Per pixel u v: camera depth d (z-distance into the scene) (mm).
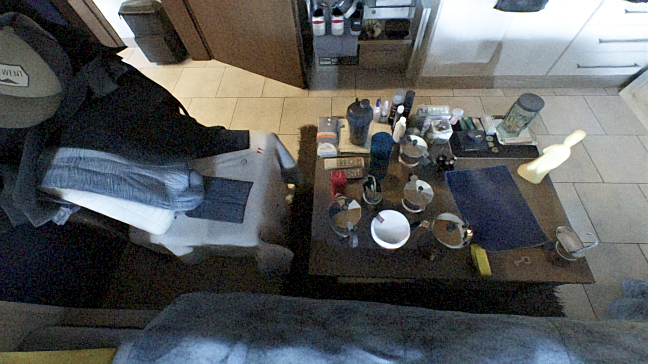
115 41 2268
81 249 1114
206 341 695
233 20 1750
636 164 1561
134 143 772
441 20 1514
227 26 1818
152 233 924
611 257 1309
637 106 1731
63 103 687
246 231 929
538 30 1544
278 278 1320
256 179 1033
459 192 1019
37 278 954
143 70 2172
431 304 1213
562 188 1503
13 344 767
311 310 766
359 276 891
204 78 2093
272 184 1137
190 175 976
